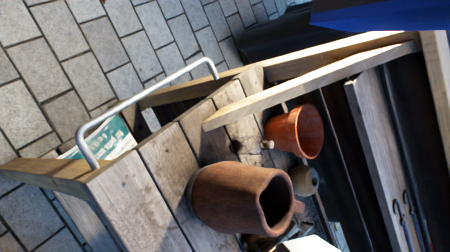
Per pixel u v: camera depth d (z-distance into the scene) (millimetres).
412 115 660
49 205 1235
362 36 647
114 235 502
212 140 645
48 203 1233
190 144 607
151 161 541
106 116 585
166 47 1699
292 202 531
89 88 1384
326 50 667
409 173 730
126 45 1529
